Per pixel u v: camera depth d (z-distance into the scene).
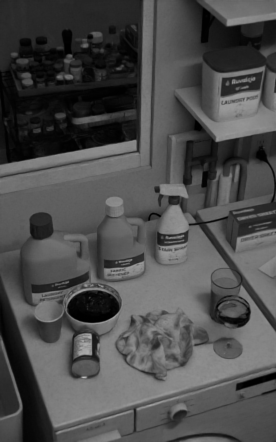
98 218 2.478
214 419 2.069
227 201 2.581
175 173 2.472
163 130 2.358
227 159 2.494
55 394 1.914
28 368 2.077
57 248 2.067
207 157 2.433
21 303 2.182
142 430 1.980
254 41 2.169
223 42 2.243
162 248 2.283
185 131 2.391
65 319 2.131
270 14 1.884
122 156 2.394
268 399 2.106
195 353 2.031
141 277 2.277
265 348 2.047
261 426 2.179
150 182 2.465
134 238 2.245
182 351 2.019
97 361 1.928
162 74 2.234
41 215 2.050
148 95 2.284
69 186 2.358
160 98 2.282
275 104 2.151
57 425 1.839
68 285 2.146
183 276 2.282
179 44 2.193
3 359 2.187
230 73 2.025
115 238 2.153
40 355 2.020
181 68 2.245
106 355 2.022
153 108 2.300
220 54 2.084
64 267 2.100
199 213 2.541
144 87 2.262
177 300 2.197
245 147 2.521
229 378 1.975
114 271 2.230
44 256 2.061
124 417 1.909
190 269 2.308
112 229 2.143
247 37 2.165
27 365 2.085
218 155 2.492
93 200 2.425
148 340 2.026
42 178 2.328
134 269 2.248
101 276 2.255
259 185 2.651
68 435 1.871
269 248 2.393
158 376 1.948
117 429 1.929
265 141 2.529
